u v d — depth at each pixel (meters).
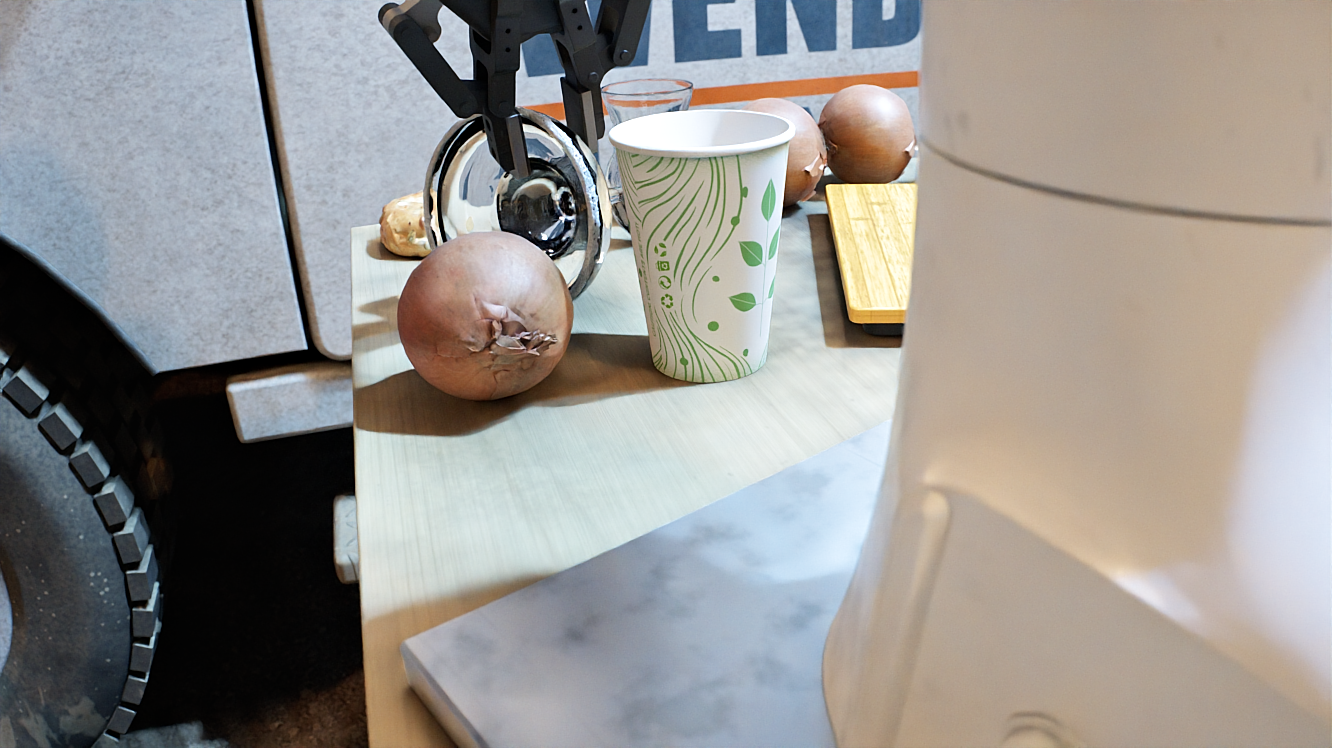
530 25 0.452
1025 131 0.162
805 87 1.052
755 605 0.288
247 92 0.899
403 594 0.325
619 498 0.374
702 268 0.429
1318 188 0.142
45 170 0.868
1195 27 0.138
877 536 0.216
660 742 0.241
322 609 1.573
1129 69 0.146
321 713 1.357
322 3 0.884
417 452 0.411
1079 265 0.162
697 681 0.260
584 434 0.420
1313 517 0.148
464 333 0.407
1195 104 0.142
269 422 1.036
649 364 0.478
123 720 1.124
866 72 1.065
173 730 1.321
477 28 0.442
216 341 0.982
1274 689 0.147
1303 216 0.144
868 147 0.691
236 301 0.972
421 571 0.337
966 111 0.174
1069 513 0.170
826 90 1.060
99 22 0.834
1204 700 0.157
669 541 0.319
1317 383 0.149
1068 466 0.171
